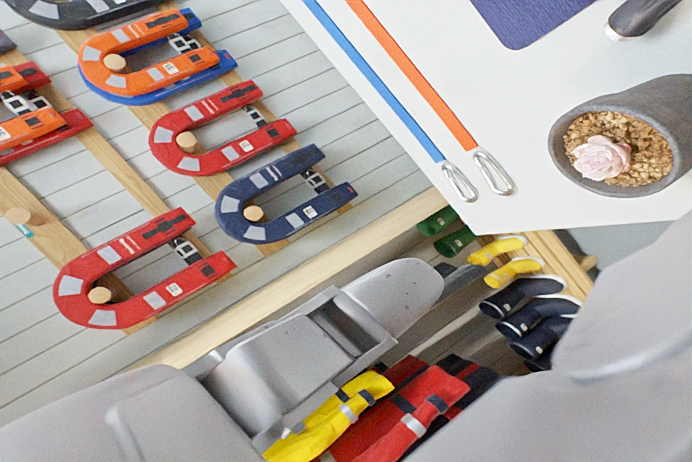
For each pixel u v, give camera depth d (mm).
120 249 1584
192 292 1651
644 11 266
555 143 323
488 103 451
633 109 258
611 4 300
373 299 119
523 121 433
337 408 1432
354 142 2068
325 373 95
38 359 1624
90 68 1610
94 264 1556
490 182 536
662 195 375
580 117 298
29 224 1621
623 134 283
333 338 116
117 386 59
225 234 1860
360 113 2090
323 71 2052
